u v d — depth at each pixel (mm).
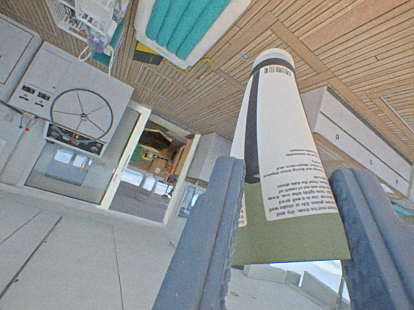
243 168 73
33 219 2493
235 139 114
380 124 1852
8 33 2288
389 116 1711
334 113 1653
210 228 51
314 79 1600
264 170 84
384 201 55
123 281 1836
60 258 1844
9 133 2844
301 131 88
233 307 2080
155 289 1893
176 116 3552
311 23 1185
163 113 3637
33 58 2526
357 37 1172
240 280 2952
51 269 1637
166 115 3687
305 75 1592
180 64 1936
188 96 2647
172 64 2071
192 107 2940
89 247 2275
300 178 73
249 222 80
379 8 1000
